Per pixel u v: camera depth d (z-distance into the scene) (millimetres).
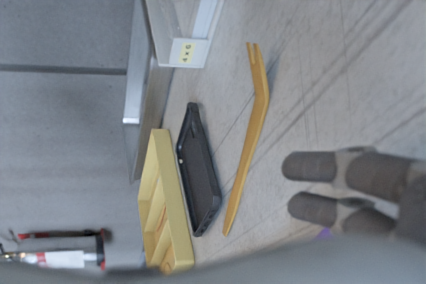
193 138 424
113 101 849
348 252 52
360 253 52
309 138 219
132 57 667
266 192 275
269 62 259
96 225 1428
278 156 255
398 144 158
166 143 540
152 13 417
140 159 678
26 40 687
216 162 372
